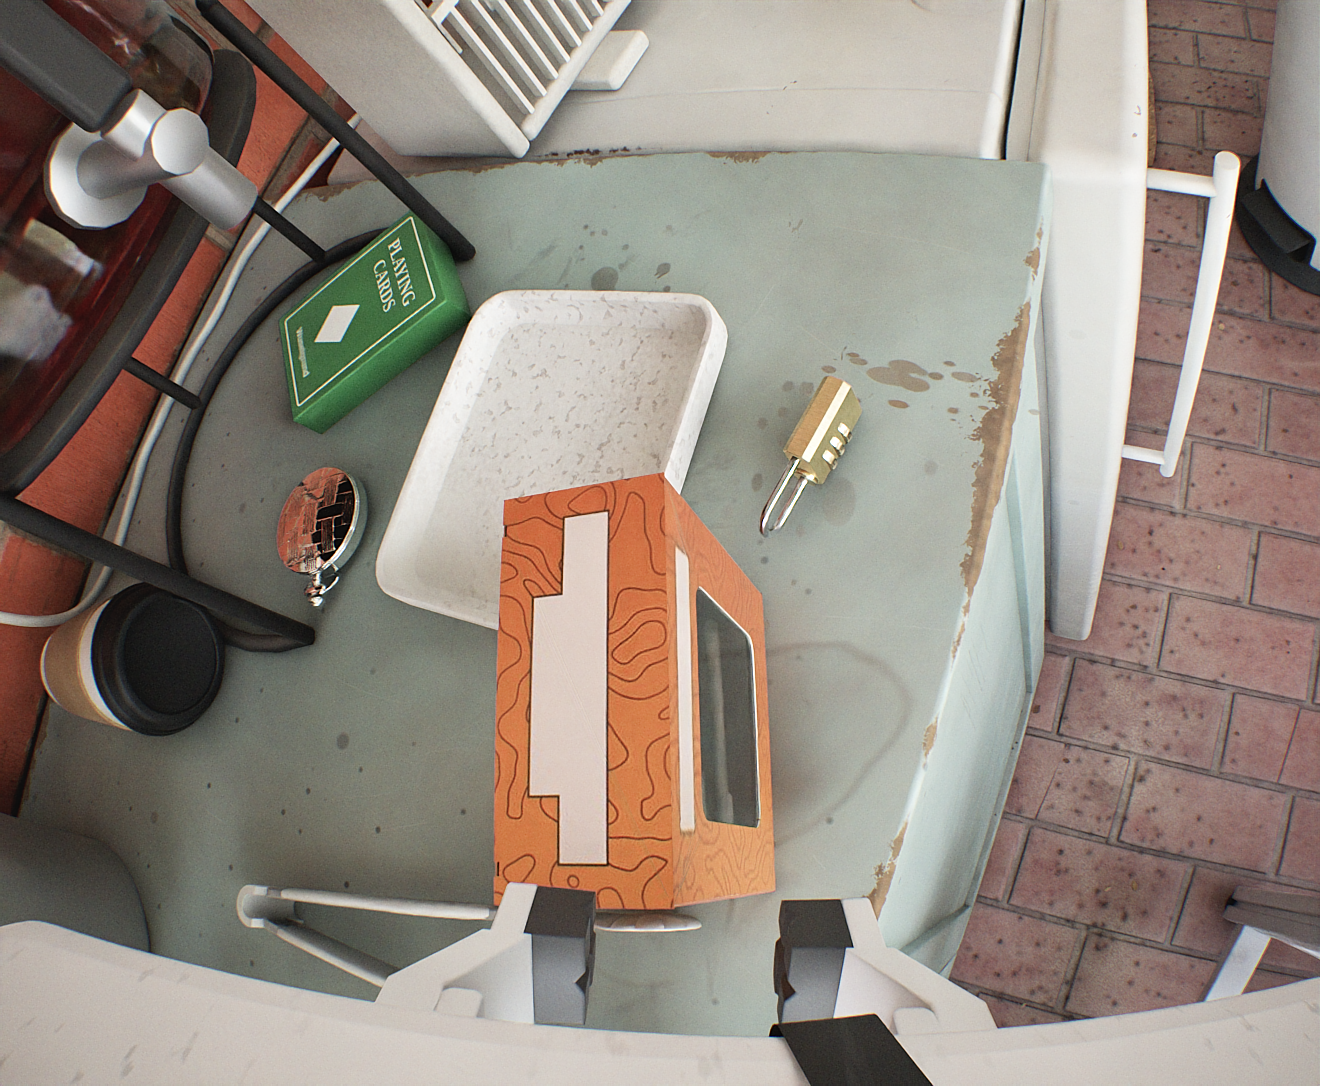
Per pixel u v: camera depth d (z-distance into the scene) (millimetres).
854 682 253
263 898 293
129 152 157
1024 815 975
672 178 349
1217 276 373
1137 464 1047
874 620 257
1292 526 932
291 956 302
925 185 298
